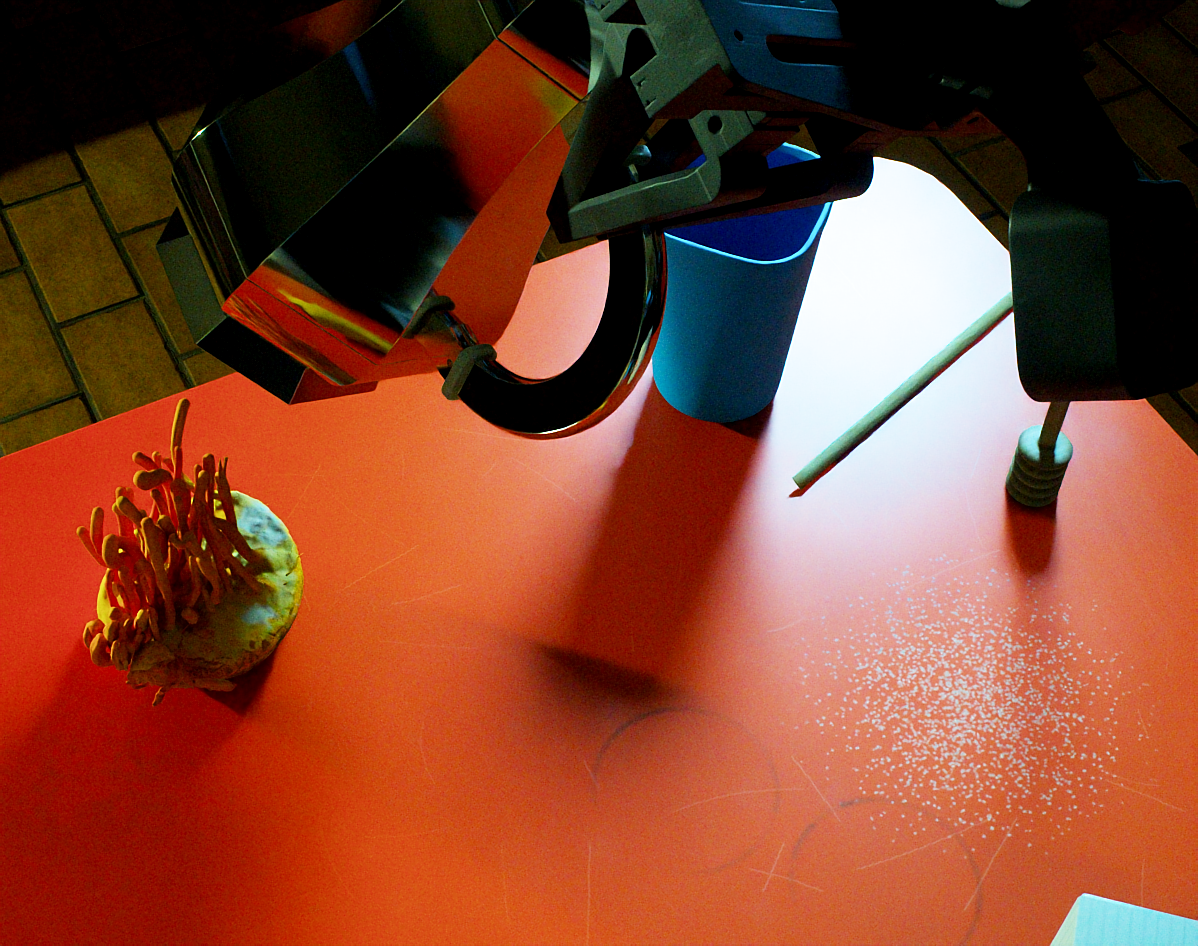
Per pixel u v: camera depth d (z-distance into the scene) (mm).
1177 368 405
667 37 381
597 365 501
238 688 616
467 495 672
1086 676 629
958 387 713
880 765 605
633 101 451
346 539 657
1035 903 574
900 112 413
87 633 588
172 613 592
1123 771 606
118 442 683
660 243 484
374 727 608
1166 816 595
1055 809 596
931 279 750
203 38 2206
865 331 730
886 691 623
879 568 656
